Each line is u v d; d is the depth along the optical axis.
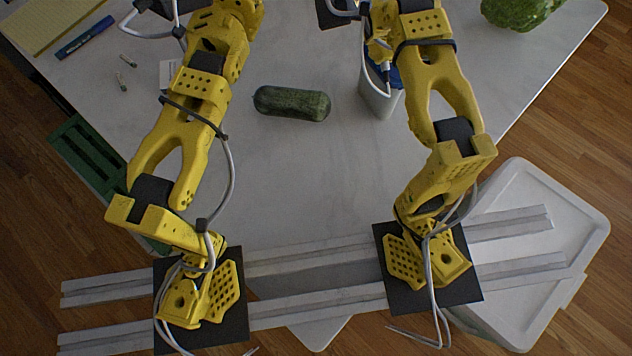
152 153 0.314
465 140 0.308
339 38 0.702
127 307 1.412
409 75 0.327
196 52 0.338
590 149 1.586
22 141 1.667
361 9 0.365
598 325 1.350
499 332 1.000
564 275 0.507
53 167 1.620
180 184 0.300
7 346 1.376
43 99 1.741
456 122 0.316
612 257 1.431
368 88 0.603
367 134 0.632
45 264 1.476
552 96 1.678
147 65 0.692
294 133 0.636
